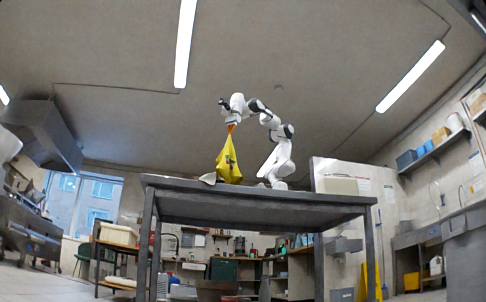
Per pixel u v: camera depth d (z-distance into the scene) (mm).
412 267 3060
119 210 5067
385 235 3207
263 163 5240
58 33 2215
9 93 3003
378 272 2718
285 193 1240
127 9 2128
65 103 3452
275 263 4501
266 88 3278
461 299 826
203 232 5310
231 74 3066
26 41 2165
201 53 2758
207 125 4076
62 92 3202
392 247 3143
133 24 2317
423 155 3106
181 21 2255
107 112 3735
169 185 1128
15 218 2232
